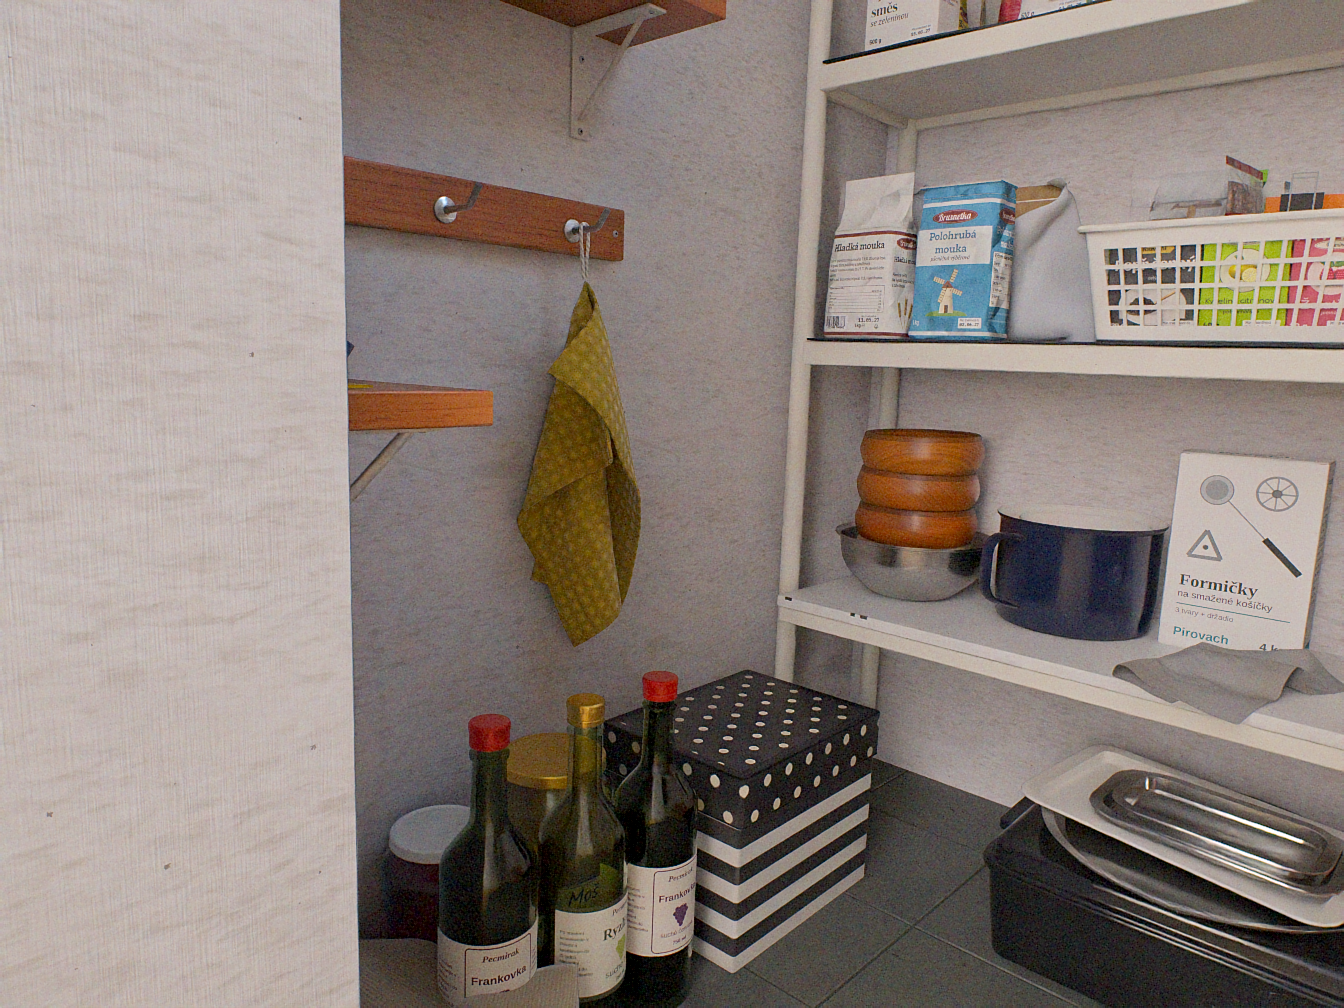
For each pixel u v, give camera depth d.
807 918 0.977
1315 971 0.734
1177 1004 0.808
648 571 1.042
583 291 0.871
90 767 0.318
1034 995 0.870
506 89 0.824
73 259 0.294
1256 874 0.808
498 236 0.819
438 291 0.801
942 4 0.984
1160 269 0.860
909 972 0.896
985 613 1.082
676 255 1.008
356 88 0.725
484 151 0.816
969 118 1.175
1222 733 0.813
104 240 0.300
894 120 1.198
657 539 1.046
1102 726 1.150
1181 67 0.980
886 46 1.002
